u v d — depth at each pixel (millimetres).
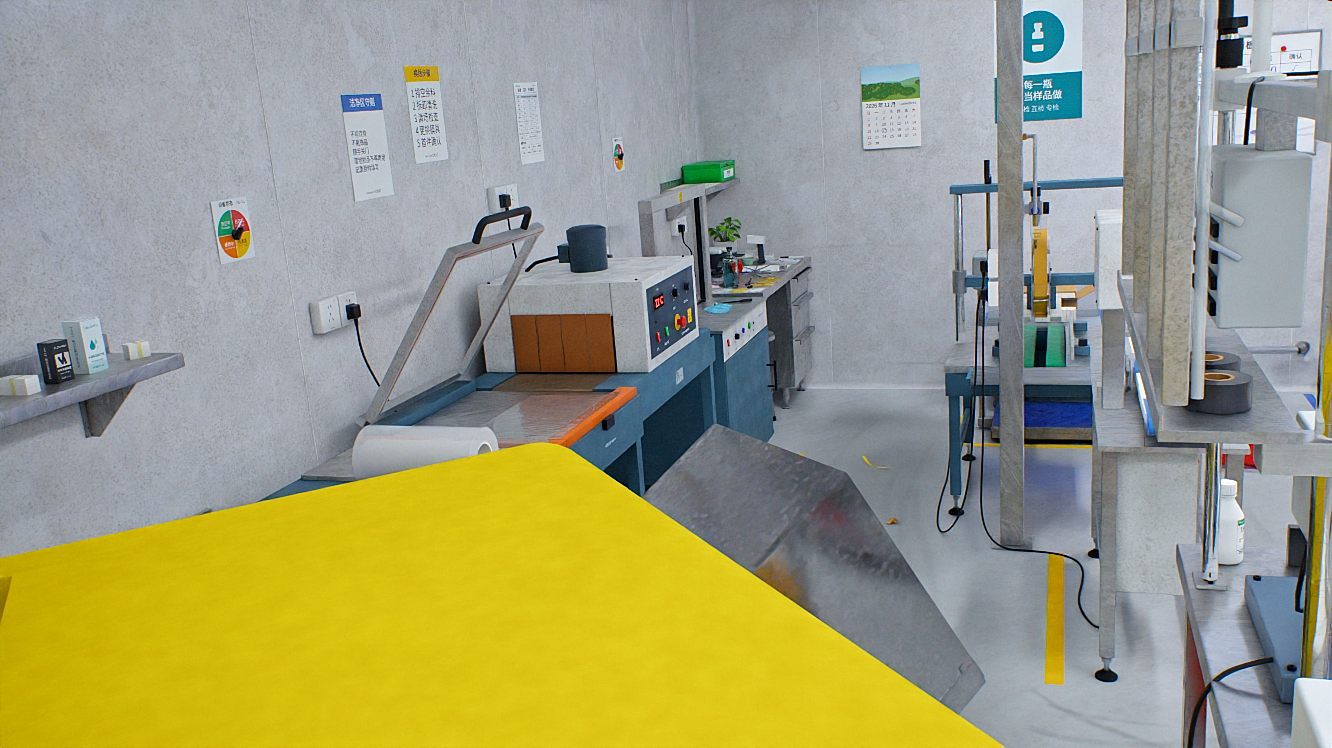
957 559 4086
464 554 935
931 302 6261
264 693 737
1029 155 5922
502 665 744
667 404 4714
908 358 6376
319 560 952
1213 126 5619
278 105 2985
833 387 6531
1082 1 5668
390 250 3489
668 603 810
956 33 5885
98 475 2432
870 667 705
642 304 3658
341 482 2878
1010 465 4088
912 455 5254
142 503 2549
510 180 4250
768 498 2482
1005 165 3844
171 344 2630
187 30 2673
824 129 6209
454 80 3853
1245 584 1853
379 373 3436
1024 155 5929
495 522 1000
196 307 2705
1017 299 3940
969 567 4012
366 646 789
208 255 2743
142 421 2548
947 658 2645
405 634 801
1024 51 5805
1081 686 3186
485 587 867
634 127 5487
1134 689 3150
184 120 2665
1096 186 4397
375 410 3131
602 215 5108
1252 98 1427
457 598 852
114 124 2469
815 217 6342
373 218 3402
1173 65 1049
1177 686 3148
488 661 751
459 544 957
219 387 2781
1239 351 1370
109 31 2454
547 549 929
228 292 2809
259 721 703
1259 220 1272
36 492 2284
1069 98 5794
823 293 6433
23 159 2252
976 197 6054
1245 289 1294
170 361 2350
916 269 6243
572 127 4788
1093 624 3510
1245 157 1270
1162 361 1117
